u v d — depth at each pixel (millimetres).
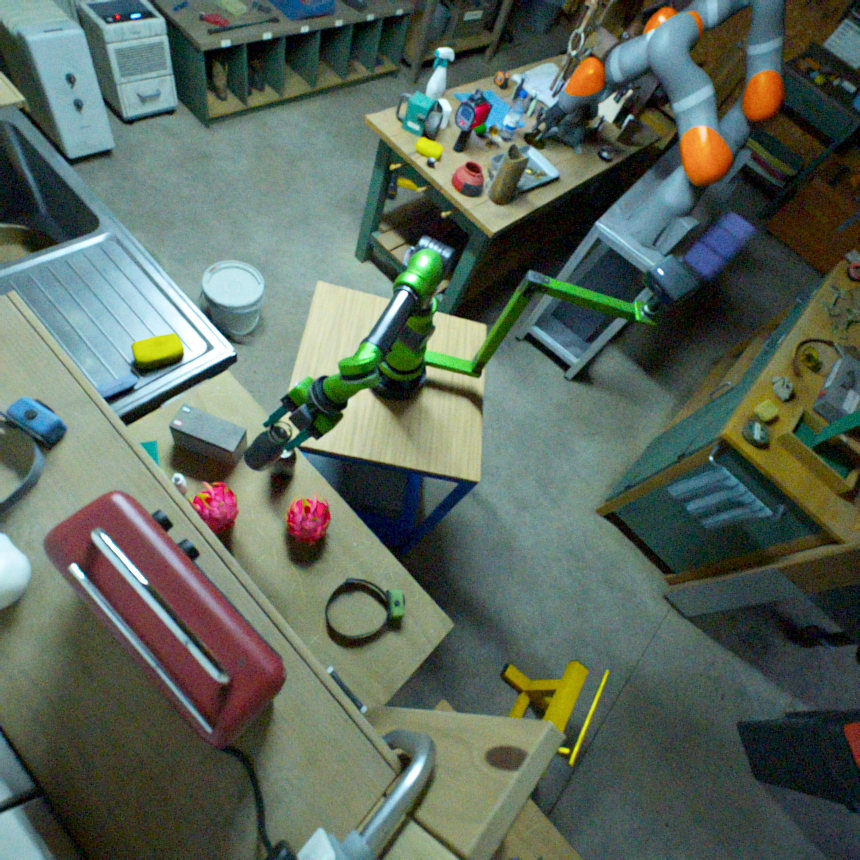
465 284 2363
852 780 1711
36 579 573
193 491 1144
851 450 1788
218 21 2649
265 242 2675
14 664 533
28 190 1639
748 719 2189
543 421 2633
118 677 552
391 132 2101
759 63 2216
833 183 3794
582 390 2810
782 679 2324
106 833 494
